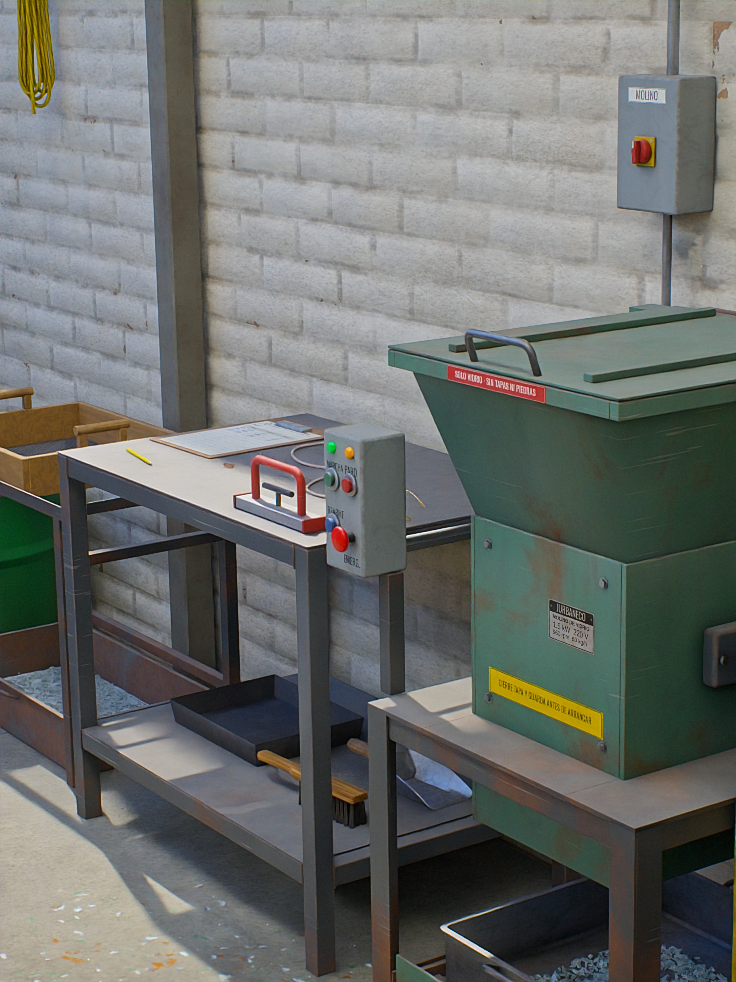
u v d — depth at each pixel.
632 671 2.920
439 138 4.080
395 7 4.132
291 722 4.358
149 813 4.430
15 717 4.862
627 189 3.526
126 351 5.285
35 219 5.595
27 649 5.268
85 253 5.399
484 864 4.148
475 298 4.062
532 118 3.847
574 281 3.808
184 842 4.279
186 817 4.405
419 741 3.189
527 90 3.839
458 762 3.111
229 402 4.898
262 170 4.634
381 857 3.319
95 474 4.121
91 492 5.569
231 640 4.736
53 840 4.302
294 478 3.983
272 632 4.905
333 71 4.342
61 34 5.314
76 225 5.406
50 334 5.627
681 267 3.574
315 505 3.779
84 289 5.430
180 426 4.911
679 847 3.039
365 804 3.934
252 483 3.738
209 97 4.771
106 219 5.273
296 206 4.534
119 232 5.219
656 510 2.867
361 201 4.328
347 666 4.653
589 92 3.698
